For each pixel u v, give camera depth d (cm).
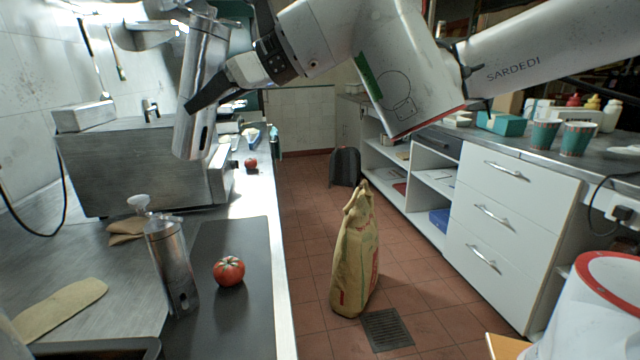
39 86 76.8
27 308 47.5
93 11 99.8
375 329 137.3
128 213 75.3
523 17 26.0
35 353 33.2
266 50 28.7
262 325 42.0
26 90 72.4
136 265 57.0
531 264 112.4
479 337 131.3
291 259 190.6
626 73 385.4
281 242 62.6
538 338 117.5
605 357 20.2
